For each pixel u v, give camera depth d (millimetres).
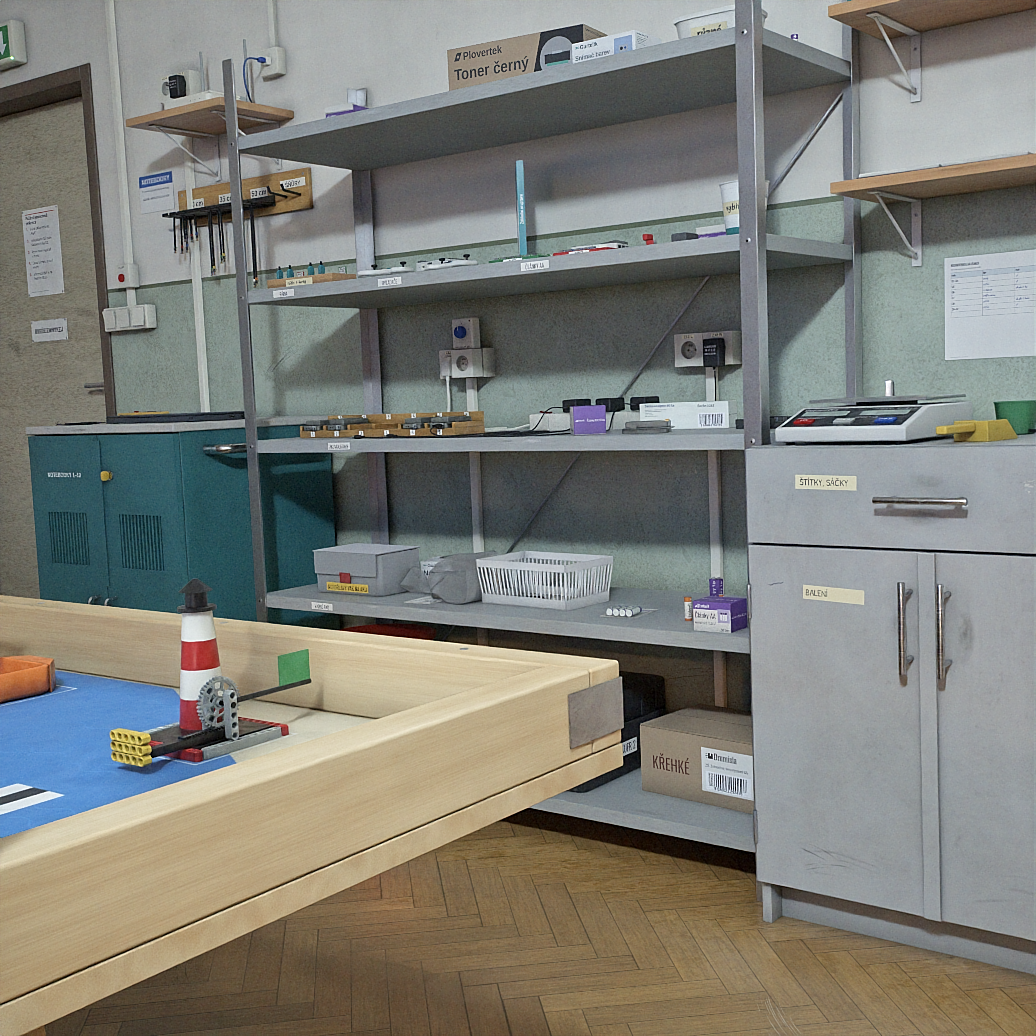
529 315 3316
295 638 1199
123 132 4197
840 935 2373
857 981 2192
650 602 2958
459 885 2682
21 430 4894
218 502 3422
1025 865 2127
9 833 881
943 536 2152
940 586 2119
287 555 3612
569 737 985
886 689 2237
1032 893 2125
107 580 3523
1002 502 2091
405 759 844
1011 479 2079
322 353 3767
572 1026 2075
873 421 2270
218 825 727
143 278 4213
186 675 1106
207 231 4009
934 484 2153
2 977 630
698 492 3074
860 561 2242
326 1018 2137
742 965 2266
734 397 2993
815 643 2307
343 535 3789
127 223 4214
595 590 3024
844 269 2809
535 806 2856
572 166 3195
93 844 666
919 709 2206
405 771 845
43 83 4406
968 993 2138
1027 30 2546
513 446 2796
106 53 4208
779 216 2886
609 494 3224
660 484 3133
